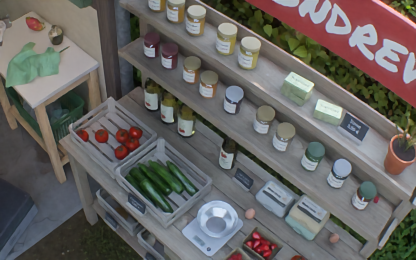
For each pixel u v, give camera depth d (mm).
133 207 1879
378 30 1111
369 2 1087
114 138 2131
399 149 1217
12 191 2587
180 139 2141
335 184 1504
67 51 2551
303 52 1759
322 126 1398
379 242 1372
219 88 1872
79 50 2556
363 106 1375
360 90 1908
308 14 1281
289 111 1435
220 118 1761
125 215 2460
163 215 1758
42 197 2839
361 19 1139
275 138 1621
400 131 1293
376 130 1378
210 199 1917
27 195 2572
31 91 2337
